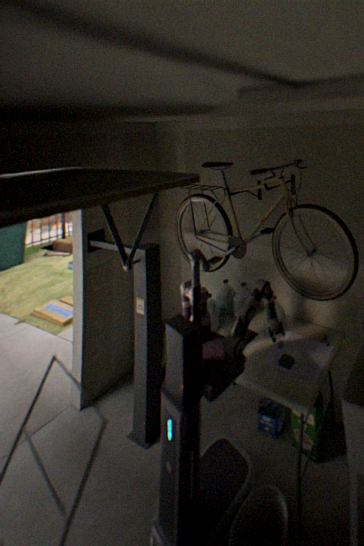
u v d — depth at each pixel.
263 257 2.449
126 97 0.995
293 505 1.790
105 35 0.347
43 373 2.862
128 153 2.747
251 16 0.329
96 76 0.633
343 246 2.121
